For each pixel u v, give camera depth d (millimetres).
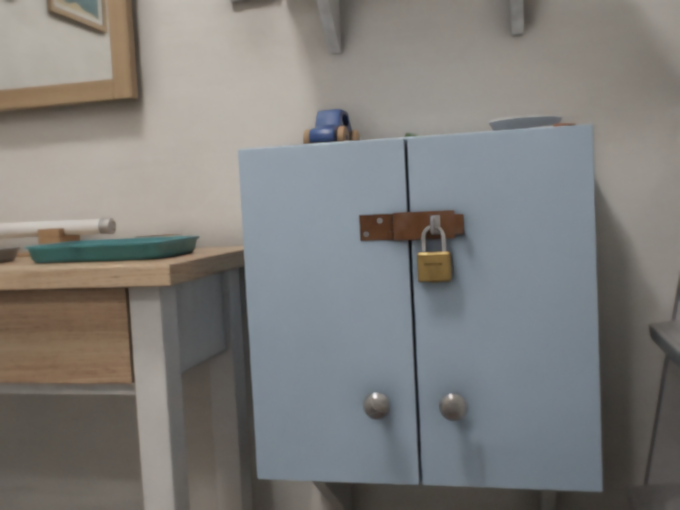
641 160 1092
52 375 981
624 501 1136
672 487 994
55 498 1367
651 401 1115
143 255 982
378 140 916
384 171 917
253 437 1268
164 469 954
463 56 1139
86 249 998
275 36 1204
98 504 1348
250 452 1271
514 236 887
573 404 887
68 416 1348
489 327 903
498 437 910
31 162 1324
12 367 994
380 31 1165
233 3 1216
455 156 896
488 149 886
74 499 1358
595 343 876
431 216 906
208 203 1253
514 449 907
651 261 1100
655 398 1114
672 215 1089
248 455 1218
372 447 948
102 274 919
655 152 1087
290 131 1211
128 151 1280
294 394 967
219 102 1235
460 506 1195
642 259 1103
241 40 1218
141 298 942
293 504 1261
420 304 920
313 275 948
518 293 891
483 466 917
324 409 959
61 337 973
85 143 1297
